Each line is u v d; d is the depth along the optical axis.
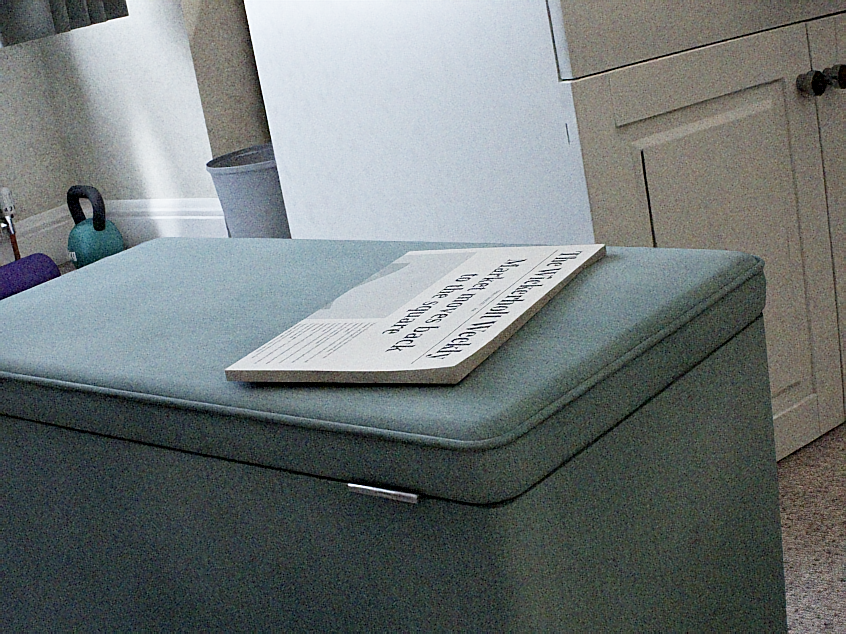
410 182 1.603
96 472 1.115
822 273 1.589
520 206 1.448
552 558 0.873
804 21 1.524
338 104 1.676
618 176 1.369
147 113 3.212
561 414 0.860
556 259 1.095
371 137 1.640
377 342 0.966
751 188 1.491
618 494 0.929
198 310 1.162
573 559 0.892
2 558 1.295
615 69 1.350
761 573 1.120
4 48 3.321
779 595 1.154
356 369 0.916
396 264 1.169
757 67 1.471
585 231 1.370
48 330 1.207
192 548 1.061
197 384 0.996
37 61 3.403
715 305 1.010
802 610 1.267
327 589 0.966
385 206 1.664
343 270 1.204
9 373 1.146
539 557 0.861
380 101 1.599
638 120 1.375
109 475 1.103
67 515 1.174
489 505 0.836
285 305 1.124
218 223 3.153
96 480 1.120
